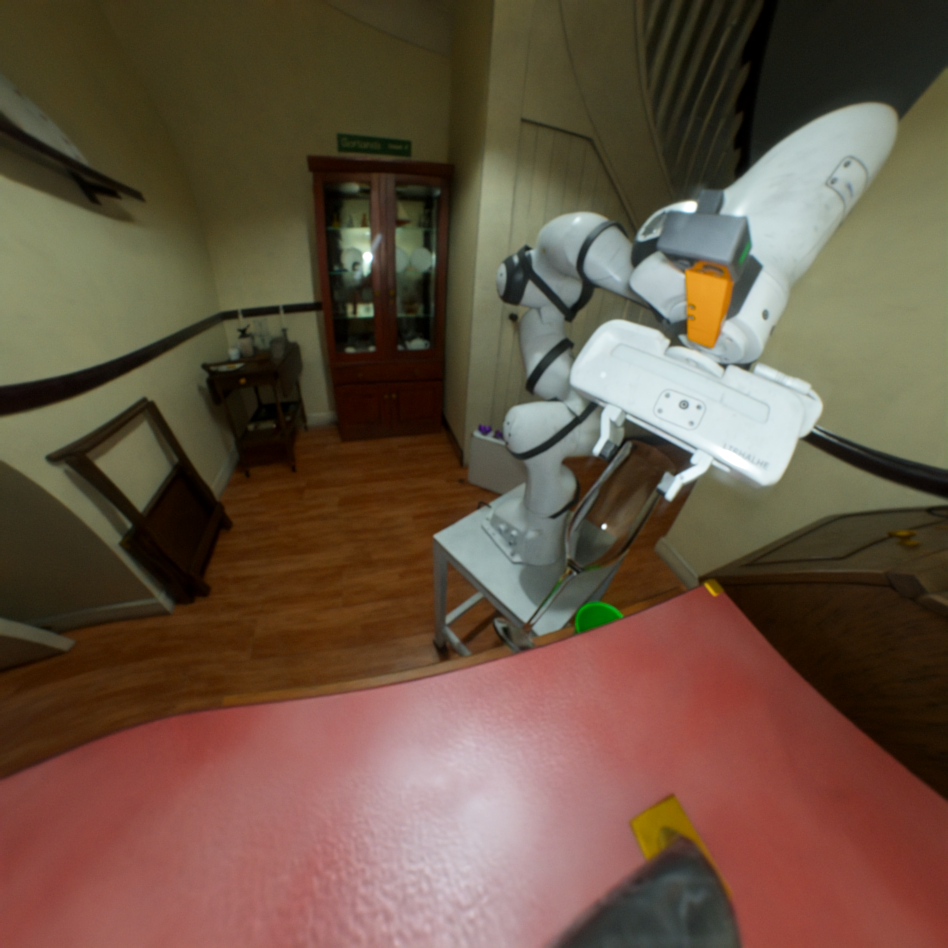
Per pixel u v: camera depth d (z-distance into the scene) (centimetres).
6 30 90.2
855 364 75.5
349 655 113.8
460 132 146.6
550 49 104.2
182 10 121.6
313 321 214.8
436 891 9.1
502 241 148.0
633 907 7.2
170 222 128.9
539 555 74.9
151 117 126.1
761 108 177.4
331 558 151.6
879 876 10.7
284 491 189.1
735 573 55.5
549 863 9.8
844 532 56.9
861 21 143.2
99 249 94.2
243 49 127.7
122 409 100.2
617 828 10.6
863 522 61.4
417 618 130.1
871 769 12.7
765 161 20.3
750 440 20.2
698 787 11.7
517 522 75.1
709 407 22.3
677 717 14.3
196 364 158.7
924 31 153.3
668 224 14.1
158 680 92.2
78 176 86.0
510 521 76.9
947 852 11.5
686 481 23.7
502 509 80.7
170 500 125.5
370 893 9.0
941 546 38.8
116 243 100.4
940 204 64.9
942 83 66.5
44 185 84.6
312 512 176.5
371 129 155.4
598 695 15.6
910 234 67.2
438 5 130.9
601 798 11.5
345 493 192.4
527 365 65.5
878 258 70.5
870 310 72.0
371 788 11.5
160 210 122.8
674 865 7.8
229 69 129.3
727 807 11.2
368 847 9.8
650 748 13.1
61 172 86.2
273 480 196.9
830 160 17.6
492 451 187.1
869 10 140.4
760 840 10.6
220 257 170.2
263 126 140.9
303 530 164.7
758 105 175.3
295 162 154.3
